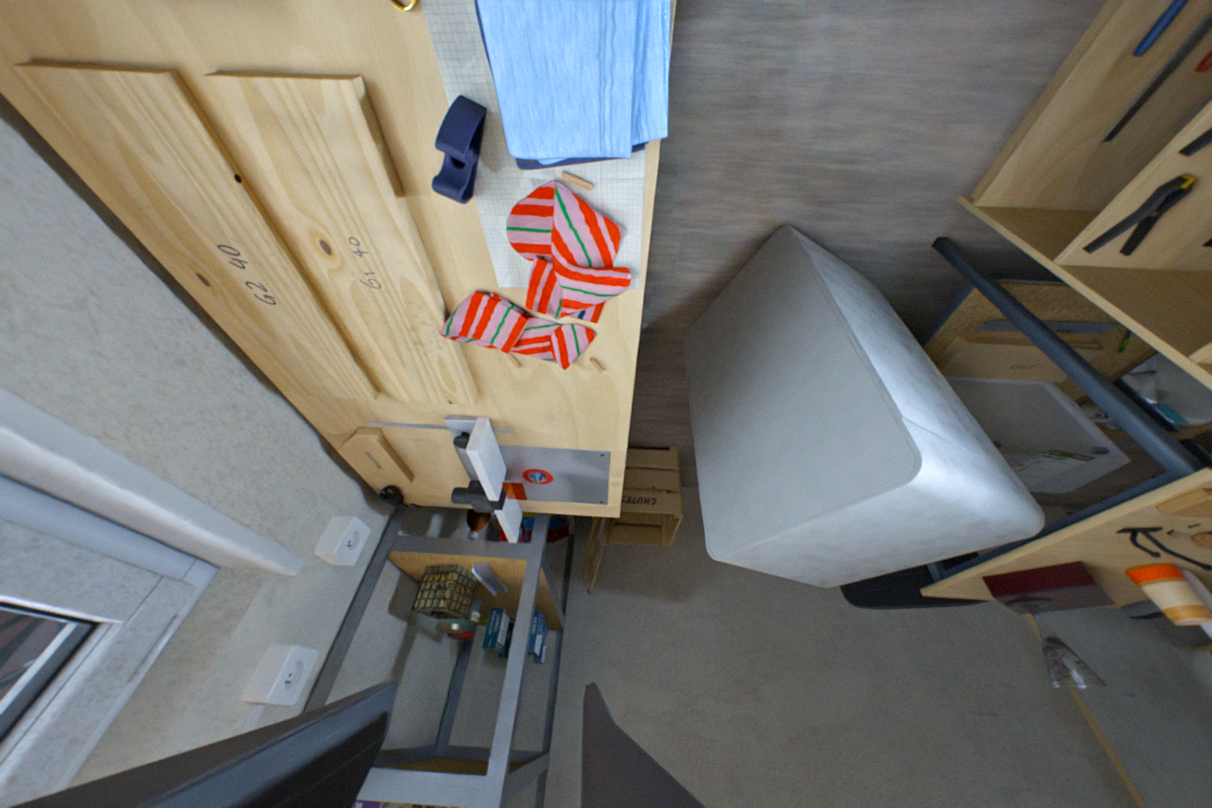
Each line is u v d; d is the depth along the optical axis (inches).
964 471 24.93
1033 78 34.63
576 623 75.10
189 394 19.87
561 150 12.42
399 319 18.69
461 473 31.62
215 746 2.60
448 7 10.86
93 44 11.92
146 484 17.28
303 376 22.31
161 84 12.02
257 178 14.70
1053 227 37.29
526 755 52.64
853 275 43.94
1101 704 67.23
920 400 28.70
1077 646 73.03
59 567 17.21
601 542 73.15
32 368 14.48
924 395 29.95
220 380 21.38
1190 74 31.74
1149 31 29.79
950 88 35.46
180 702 20.79
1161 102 33.17
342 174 13.76
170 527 19.84
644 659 71.47
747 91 36.42
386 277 16.92
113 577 19.13
